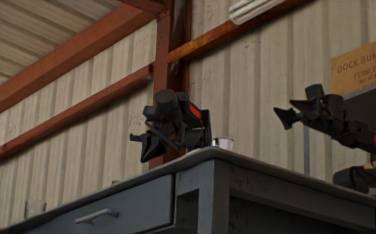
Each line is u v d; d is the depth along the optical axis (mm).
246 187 2009
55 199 7423
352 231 2322
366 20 5061
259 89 5677
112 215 2195
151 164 6020
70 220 2384
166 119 2504
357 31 5057
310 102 2360
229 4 6198
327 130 2413
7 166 8398
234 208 2149
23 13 7403
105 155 6957
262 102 5569
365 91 3846
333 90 4135
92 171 7052
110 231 2206
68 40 7717
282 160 5269
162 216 2043
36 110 8226
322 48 5259
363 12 5082
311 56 5317
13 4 7336
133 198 2163
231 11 5619
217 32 5821
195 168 2017
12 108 8668
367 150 2518
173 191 2054
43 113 8070
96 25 7365
